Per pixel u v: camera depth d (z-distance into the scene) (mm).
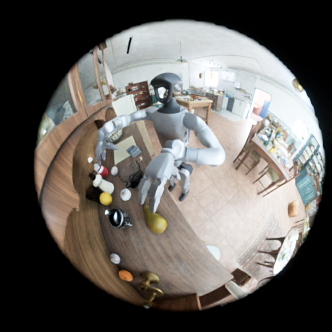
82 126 119
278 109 1296
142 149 555
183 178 664
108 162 503
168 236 257
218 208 1061
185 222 292
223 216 978
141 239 241
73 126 67
